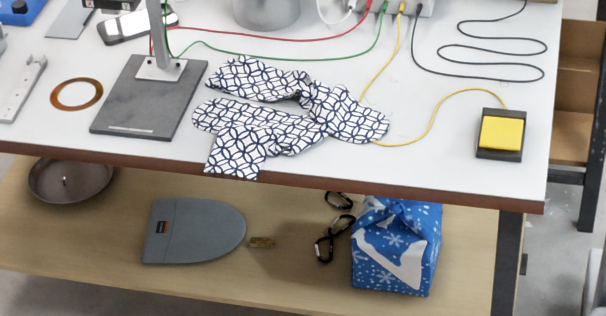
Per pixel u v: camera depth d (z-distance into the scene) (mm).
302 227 2444
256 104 1917
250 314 2603
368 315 2243
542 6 2088
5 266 2413
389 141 1823
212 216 2461
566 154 2655
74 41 2098
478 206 1735
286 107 1906
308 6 2134
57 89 1985
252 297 2299
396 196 1762
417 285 2247
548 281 2618
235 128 1830
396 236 2226
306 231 2434
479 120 1848
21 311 2650
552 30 2028
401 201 2288
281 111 1894
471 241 2379
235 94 1936
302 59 2000
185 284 2338
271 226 2452
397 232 2235
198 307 2629
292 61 2004
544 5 2091
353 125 1850
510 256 1839
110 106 1924
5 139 1891
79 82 1999
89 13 2160
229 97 1937
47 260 2415
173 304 2640
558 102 2762
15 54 2080
